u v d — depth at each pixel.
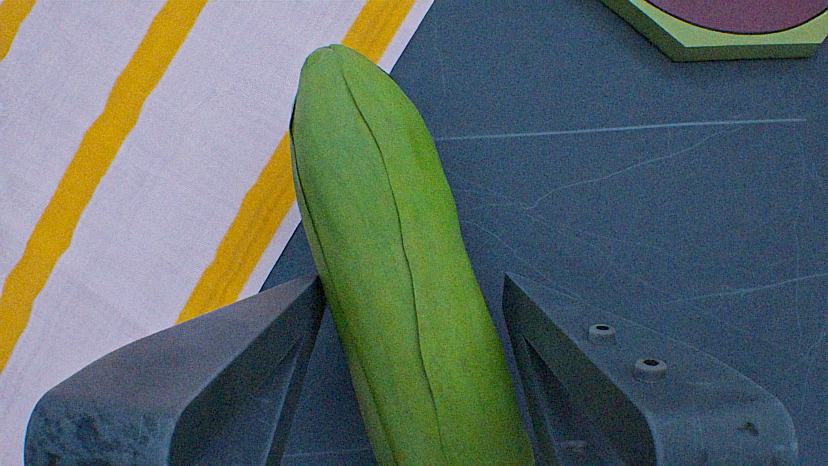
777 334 0.155
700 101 0.159
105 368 0.082
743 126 0.158
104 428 0.069
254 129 0.164
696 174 0.158
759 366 0.154
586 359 0.092
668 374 0.083
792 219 0.156
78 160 0.166
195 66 0.166
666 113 0.159
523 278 0.137
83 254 0.165
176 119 0.165
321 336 0.161
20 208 0.166
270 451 0.109
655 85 0.159
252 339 0.097
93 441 0.069
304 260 0.162
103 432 0.069
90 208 0.165
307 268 0.162
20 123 0.168
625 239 0.158
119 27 0.167
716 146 0.158
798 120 0.157
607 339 0.095
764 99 0.158
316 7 0.164
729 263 0.156
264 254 0.162
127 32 0.167
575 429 0.112
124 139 0.166
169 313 0.162
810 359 0.154
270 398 0.117
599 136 0.160
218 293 0.162
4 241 0.166
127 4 0.168
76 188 0.166
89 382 0.077
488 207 0.160
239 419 0.113
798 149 0.157
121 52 0.167
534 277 0.159
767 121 0.157
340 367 0.160
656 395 0.077
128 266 0.164
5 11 0.170
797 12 0.151
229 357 0.089
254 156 0.163
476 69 0.162
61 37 0.168
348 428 0.159
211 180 0.164
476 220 0.160
